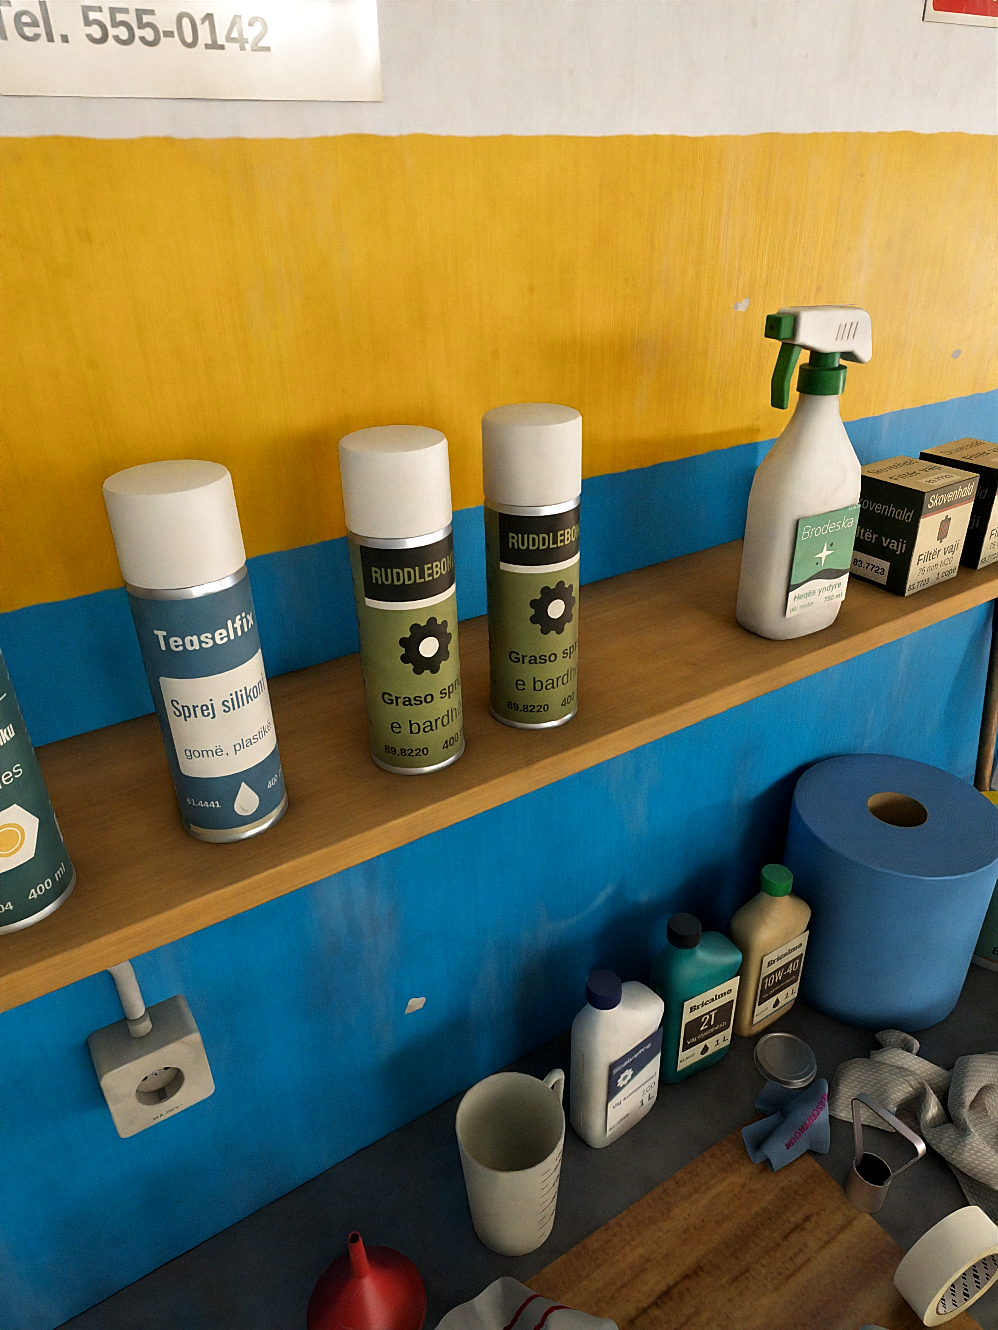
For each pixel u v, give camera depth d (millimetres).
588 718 650
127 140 523
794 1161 992
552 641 607
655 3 668
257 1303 881
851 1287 880
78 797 580
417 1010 977
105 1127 804
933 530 801
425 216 636
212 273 576
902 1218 939
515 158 656
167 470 467
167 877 511
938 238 944
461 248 661
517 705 631
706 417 863
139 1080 740
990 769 1417
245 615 490
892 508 801
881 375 982
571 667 629
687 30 691
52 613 604
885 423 1019
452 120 620
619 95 681
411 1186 980
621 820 1042
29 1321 846
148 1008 776
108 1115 800
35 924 481
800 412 687
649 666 716
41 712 627
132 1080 736
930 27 823
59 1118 772
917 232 923
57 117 501
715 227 780
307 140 575
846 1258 903
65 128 505
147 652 483
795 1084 1074
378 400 672
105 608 622
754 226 803
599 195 705
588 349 757
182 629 469
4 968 454
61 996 726
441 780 587
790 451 690
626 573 882
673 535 902
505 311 701
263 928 813
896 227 903
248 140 557
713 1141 1017
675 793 1080
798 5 737
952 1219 827
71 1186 809
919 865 1031
